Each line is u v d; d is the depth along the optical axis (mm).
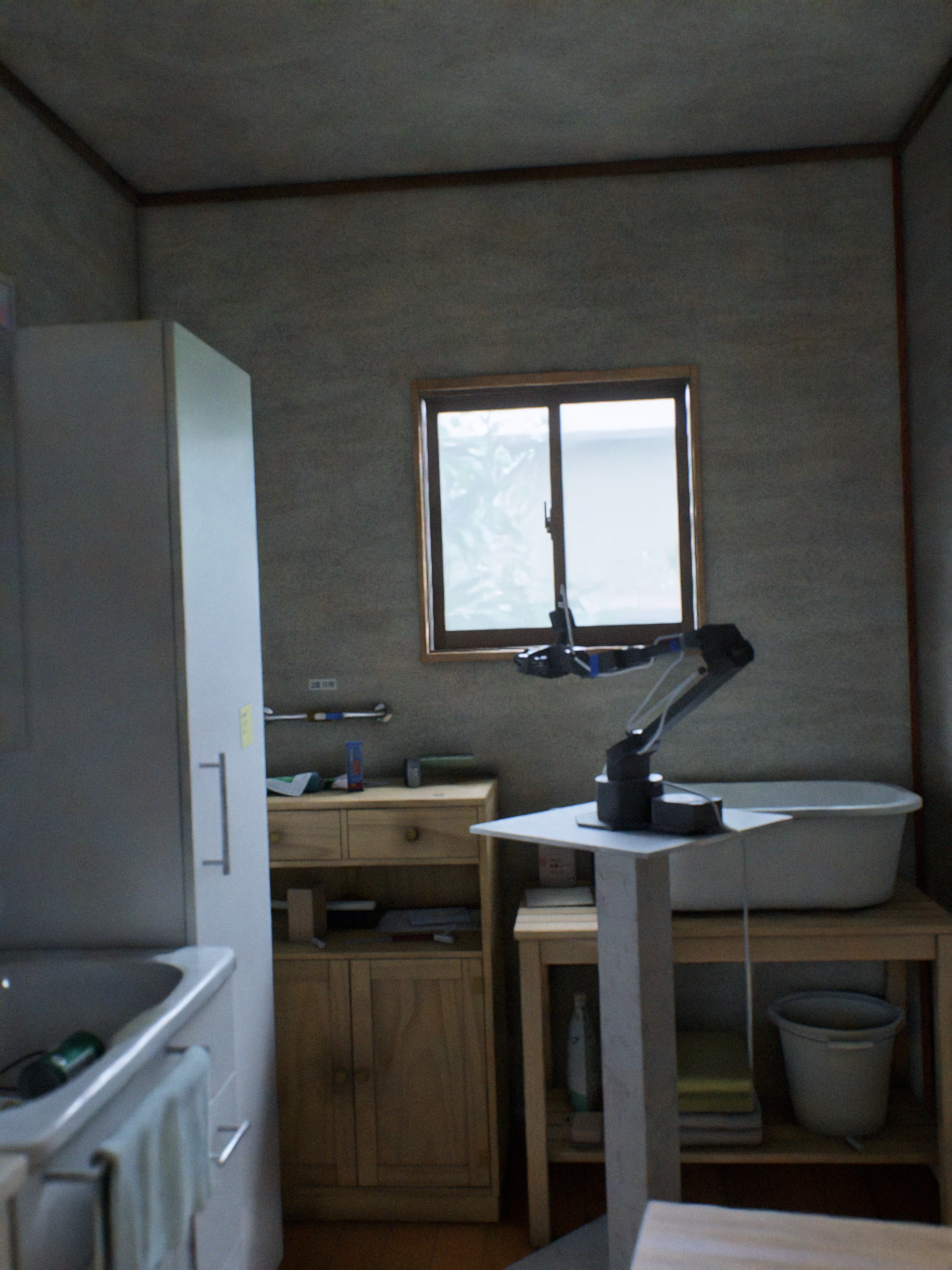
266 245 3055
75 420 1968
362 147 2821
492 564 3084
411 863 2646
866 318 2929
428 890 3018
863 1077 2581
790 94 2616
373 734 3044
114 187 2936
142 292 3084
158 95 2508
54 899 1979
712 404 2963
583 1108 2767
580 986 3005
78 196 2719
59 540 1972
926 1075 2934
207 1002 1810
